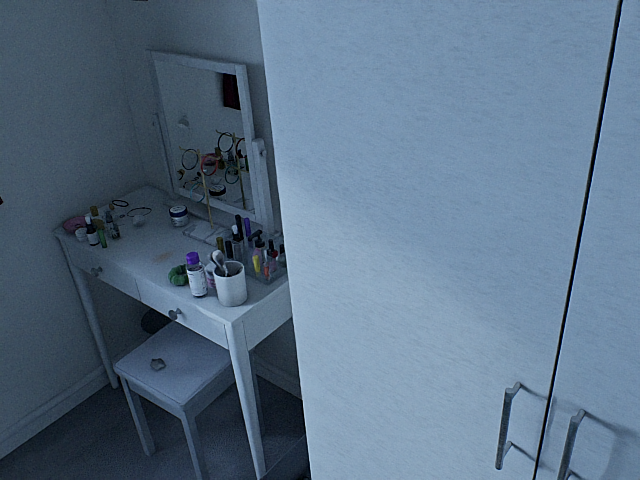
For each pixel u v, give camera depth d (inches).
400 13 29.53
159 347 80.40
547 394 34.50
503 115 28.58
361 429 47.94
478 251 33.05
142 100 86.71
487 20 27.00
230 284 64.96
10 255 81.41
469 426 39.85
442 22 28.38
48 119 80.23
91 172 87.60
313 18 32.93
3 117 75.52
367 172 35.50
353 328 42.84
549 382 34.02
